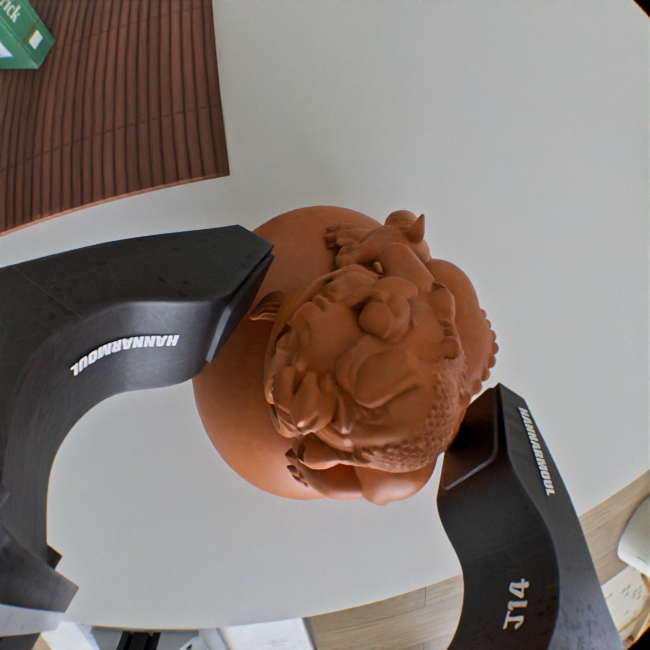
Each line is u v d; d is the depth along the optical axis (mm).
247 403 85
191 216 123
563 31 141
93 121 113
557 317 140
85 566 120
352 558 132
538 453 66
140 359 60
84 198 114
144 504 123
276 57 124
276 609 129
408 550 135
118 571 121
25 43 91
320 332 57
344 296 60
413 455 53
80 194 114
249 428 86
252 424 86
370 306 56
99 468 120
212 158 119
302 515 130
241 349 87
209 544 126
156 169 117
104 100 113
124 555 122
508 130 136
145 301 51
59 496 118
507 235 136
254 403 85
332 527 131
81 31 110
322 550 131
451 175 133
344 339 57
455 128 133
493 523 62
